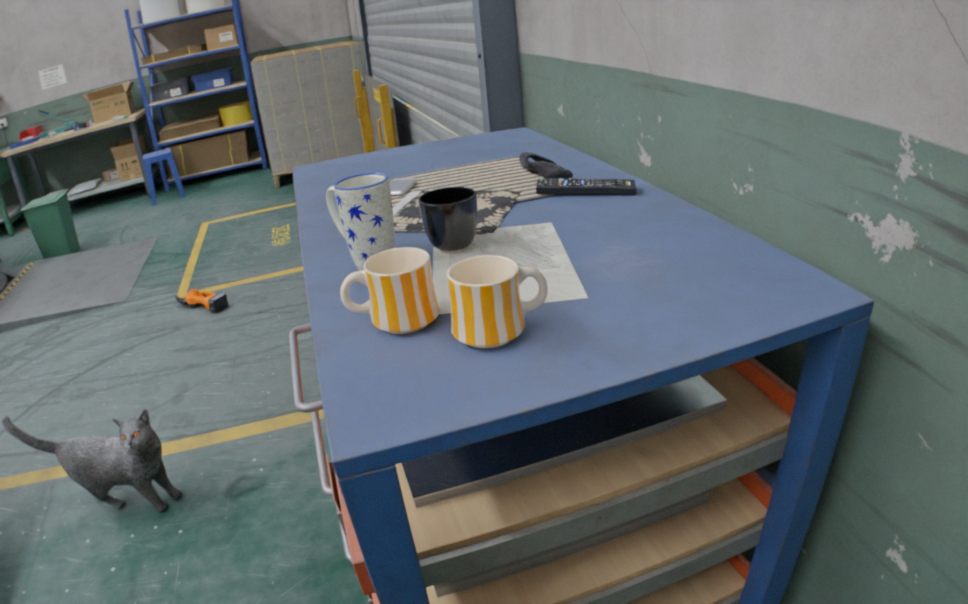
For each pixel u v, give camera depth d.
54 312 3.276
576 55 1.551
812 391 0.814
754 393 0.974
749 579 1.053
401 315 0.744
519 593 0.923
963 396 0.675
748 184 1.038
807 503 0.902
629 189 1.165
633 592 0.937
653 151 1.320
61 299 3.445
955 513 0.703
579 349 0.702
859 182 0.790
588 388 0.634
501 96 1.976
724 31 0.984
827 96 0.805
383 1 3.674
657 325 0.733
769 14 0.867
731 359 0.679
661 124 1.261
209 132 5.654
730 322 0.722
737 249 0.911
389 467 0.589
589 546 0.989
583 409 0.635
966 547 0.683
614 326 0.740
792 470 0.887
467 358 0.707
